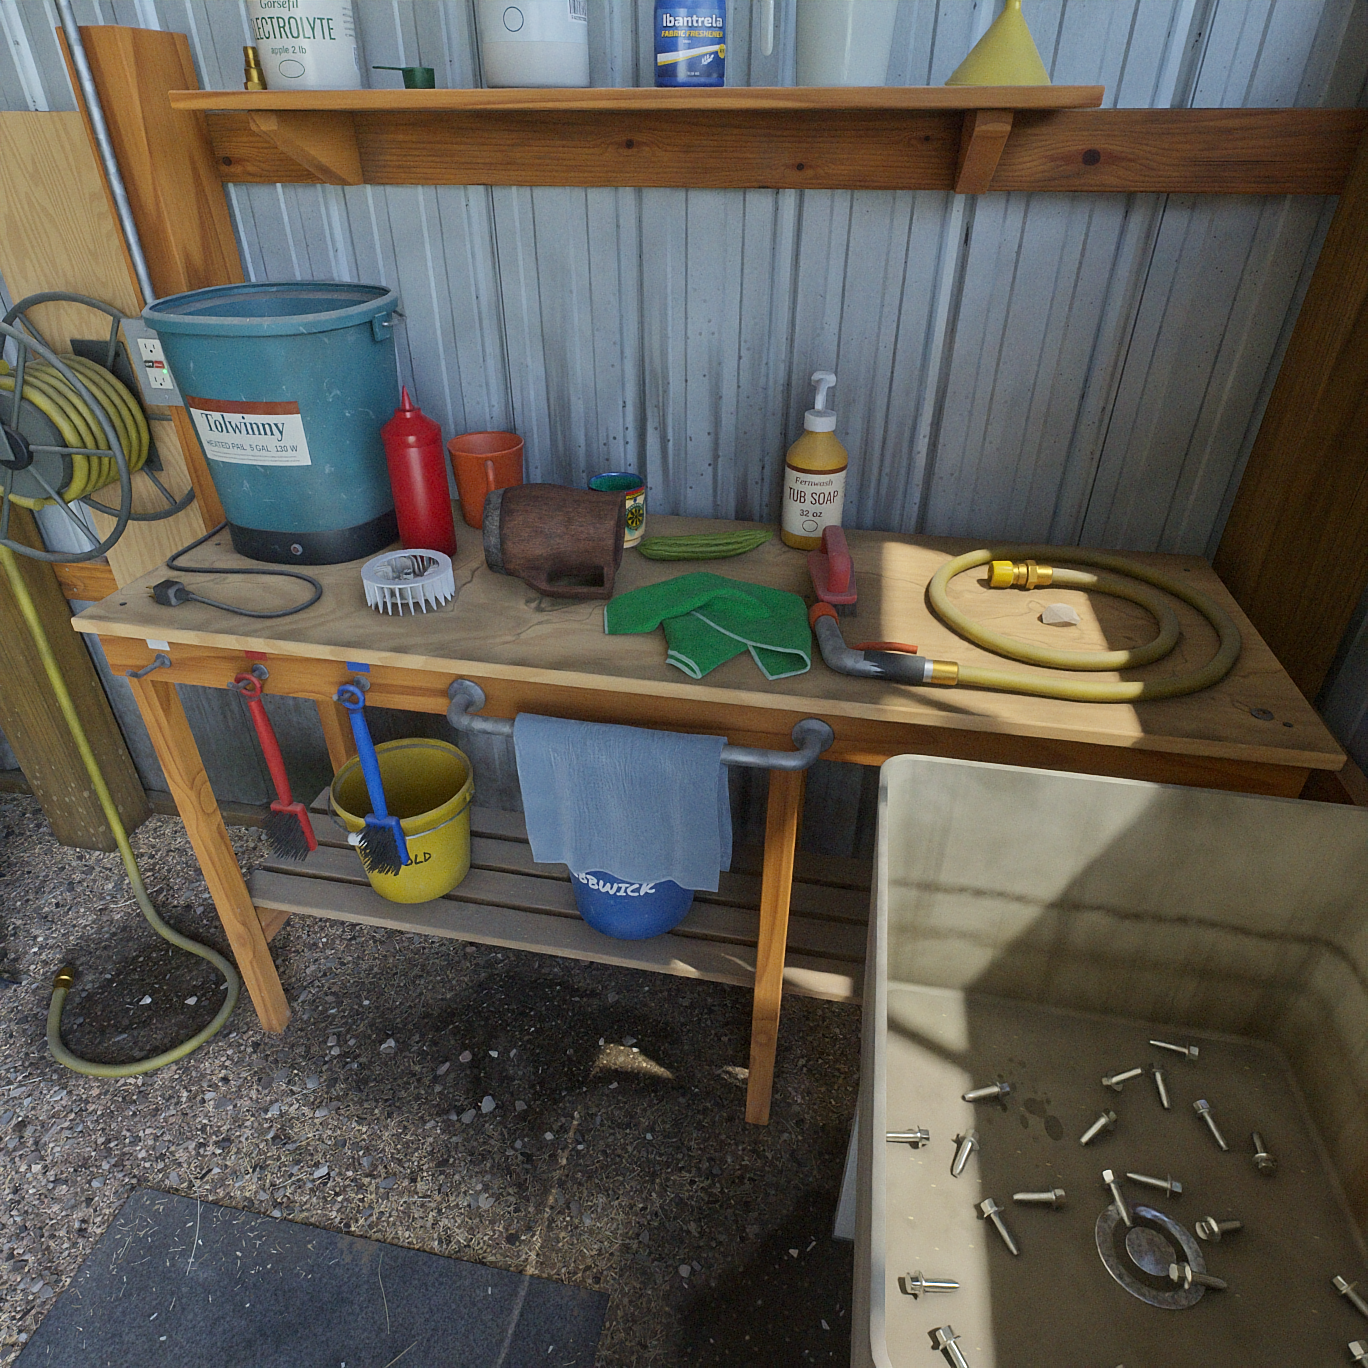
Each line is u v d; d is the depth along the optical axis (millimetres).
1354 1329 743
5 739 2188
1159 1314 753
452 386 1471
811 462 1249
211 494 1455
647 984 1710
